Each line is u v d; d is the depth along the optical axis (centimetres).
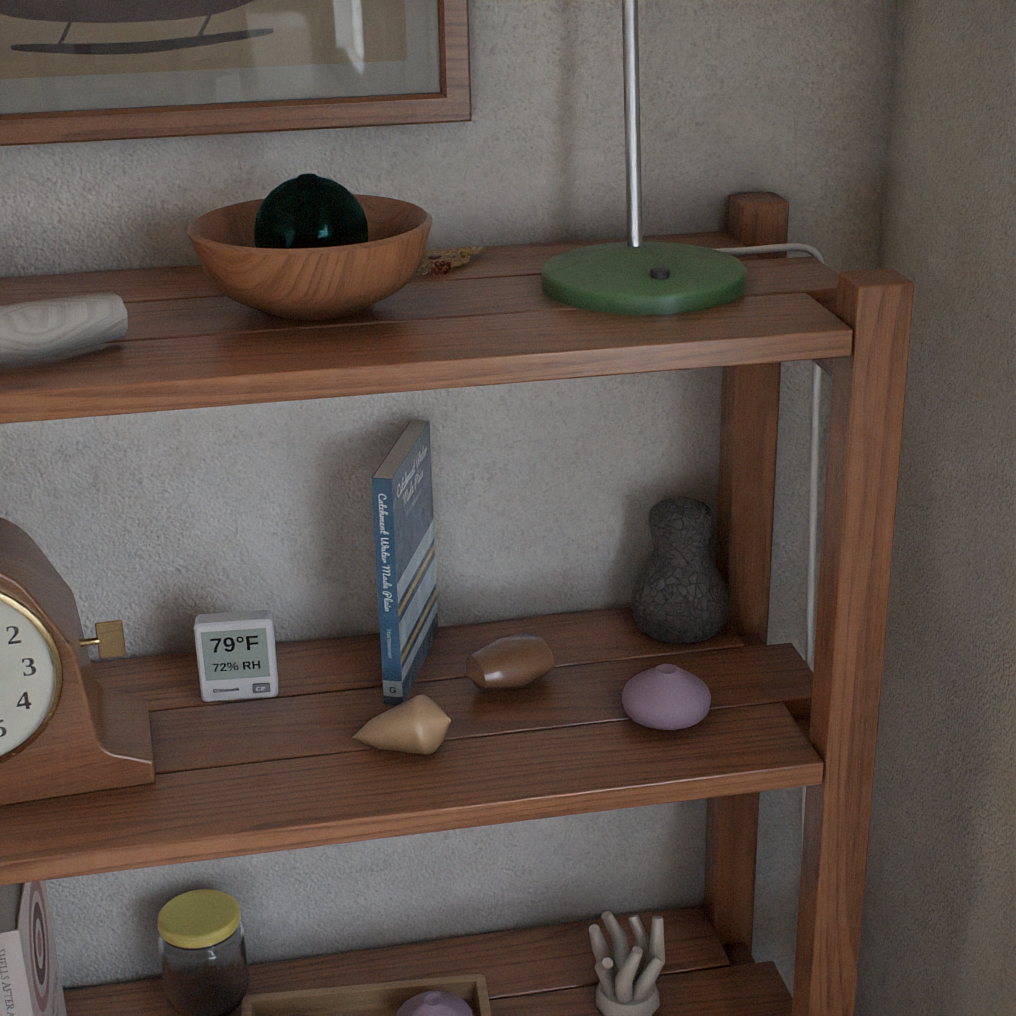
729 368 137.1
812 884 128.0
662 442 142.0
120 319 107.1
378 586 127.2
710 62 129.7
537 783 120.4
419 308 115.1
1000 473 120.4
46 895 138.9
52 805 119.0
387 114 124.2
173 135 122.0
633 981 147.5
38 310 103.4
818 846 125.7
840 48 131.2
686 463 143.2
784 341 108.2
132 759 120.1
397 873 154.5
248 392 102.7
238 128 122.6
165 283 122.4
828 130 133.7
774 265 123.9
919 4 126.7
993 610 123.6
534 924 159.9
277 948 155.3
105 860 114.1
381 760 123.7
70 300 105.5
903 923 147.1
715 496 145.0
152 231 126.8
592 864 158.3
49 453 132.2
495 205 131.0
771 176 134.4
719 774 121.1
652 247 120.1
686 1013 146.8
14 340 102.8
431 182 129.3
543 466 140.8
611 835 157.4
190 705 132.0
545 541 143.7
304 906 154.0
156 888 150.2
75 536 135.4
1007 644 121.8
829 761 122.2
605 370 106.6
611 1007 145.9
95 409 101.3
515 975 152.0
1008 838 124.6
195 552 137.9
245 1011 144.5
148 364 104.6
